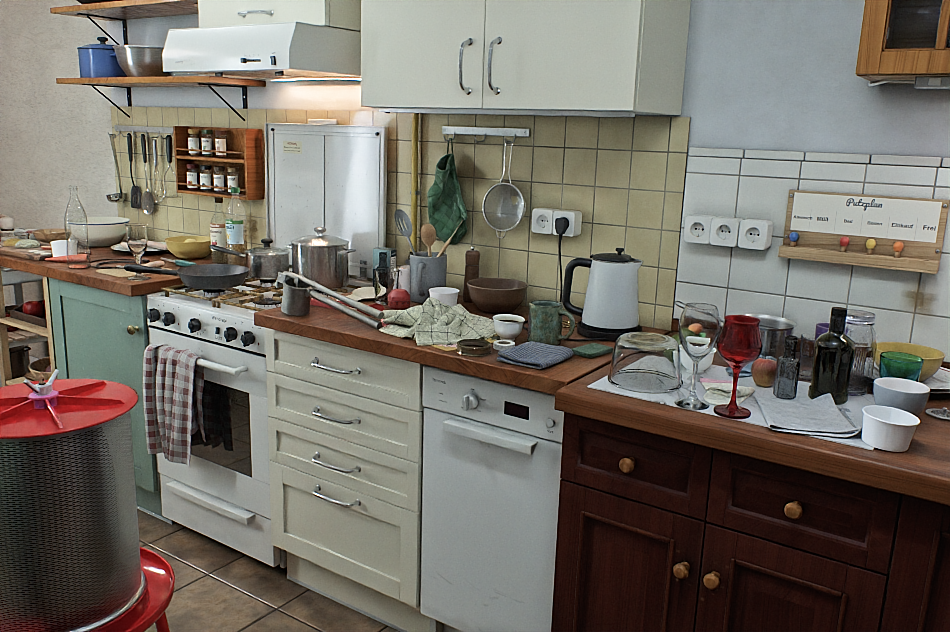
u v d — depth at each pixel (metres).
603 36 1.970
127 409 1.800
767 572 1.612
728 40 2.115
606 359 2.013
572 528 1.860
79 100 3.805
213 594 2.581
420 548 2.252
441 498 2.162
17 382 3.410
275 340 2.428
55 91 3.904
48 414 1.755
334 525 2.424
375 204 2.844
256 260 2.906
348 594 2.528
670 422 1.634
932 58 1.614
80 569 1.807
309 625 2.441
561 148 2.431
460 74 2.167
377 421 2.249
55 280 3.064
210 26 2.746
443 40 2.230
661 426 1.647
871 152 1.972
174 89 3.404
